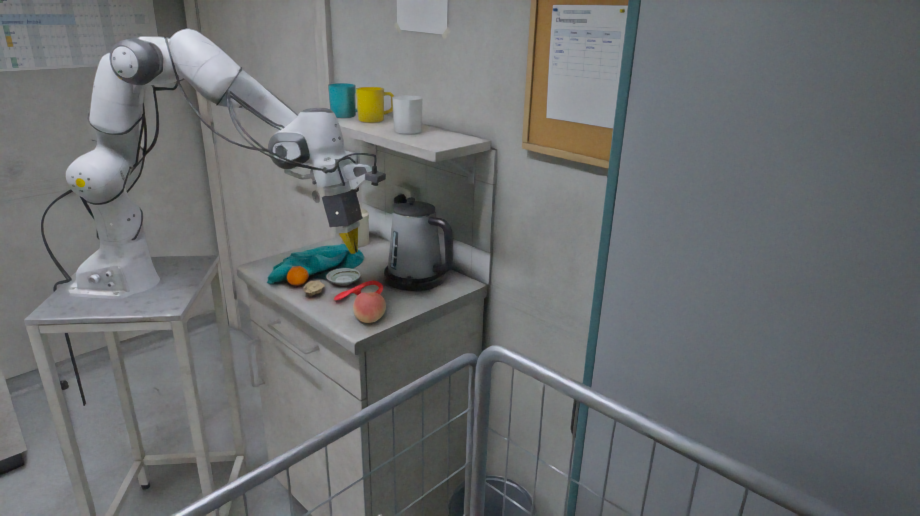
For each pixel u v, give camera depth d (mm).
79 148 2631
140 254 1692
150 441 2477
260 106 1532
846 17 503
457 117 1727
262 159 2600
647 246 690
